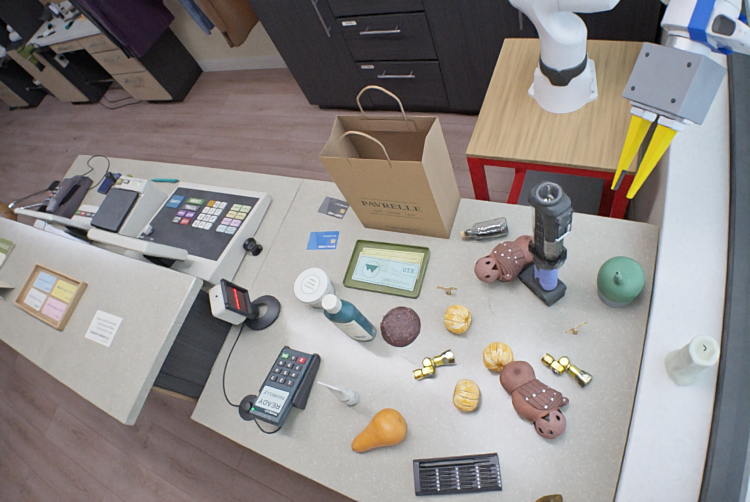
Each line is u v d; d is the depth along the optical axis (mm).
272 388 921
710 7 455
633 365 765
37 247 1231
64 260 1150
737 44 452
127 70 3095
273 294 1107
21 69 4248
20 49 3123
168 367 947
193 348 1003
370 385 917
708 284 711
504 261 855
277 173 2627
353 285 1036
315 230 1154
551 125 1158
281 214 1221
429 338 919
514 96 1244
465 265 965
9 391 2620
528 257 878
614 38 1568
